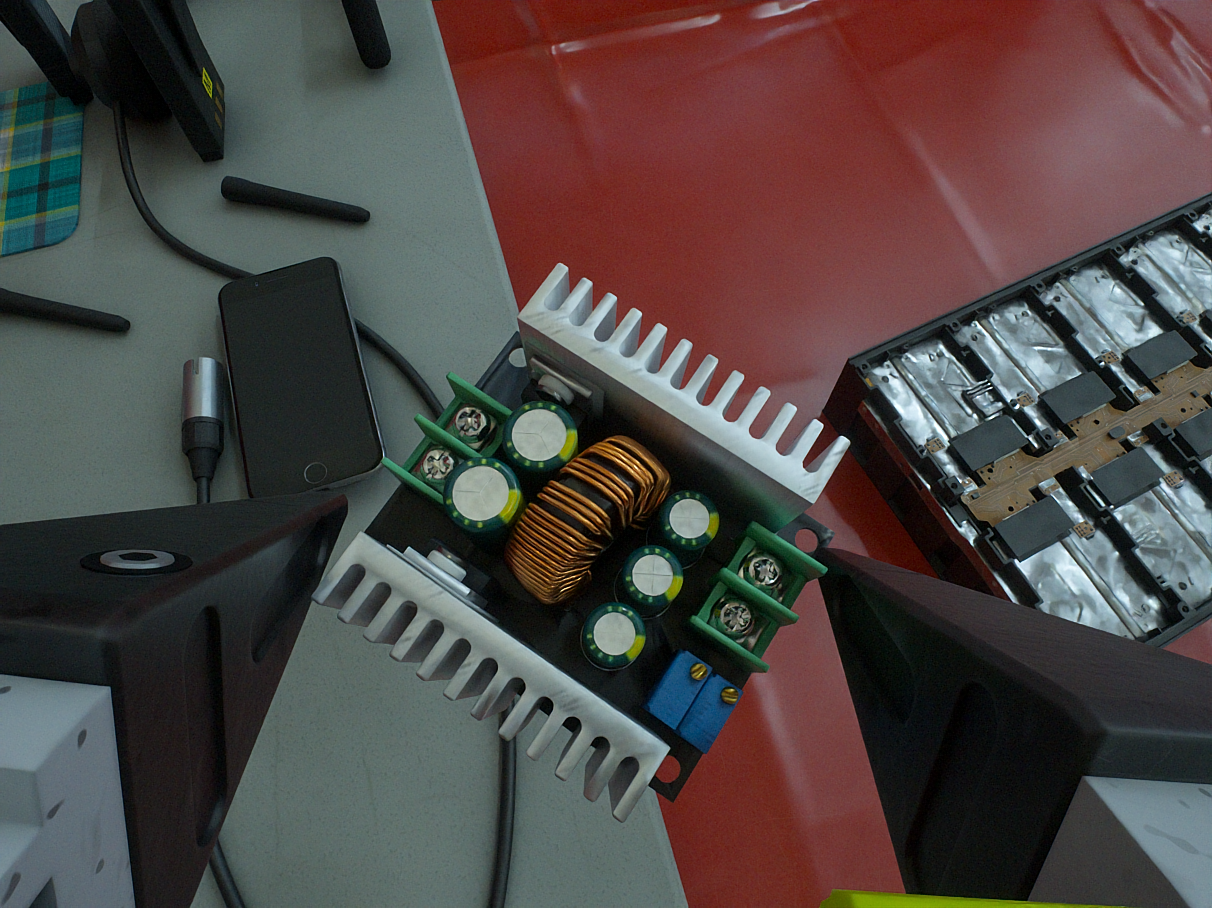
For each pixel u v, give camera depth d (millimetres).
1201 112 1523
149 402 408
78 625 50
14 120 502
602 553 114
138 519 79
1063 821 57
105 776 52
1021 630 78
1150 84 1559
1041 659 68
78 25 441
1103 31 1631
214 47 532
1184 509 1011
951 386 1097
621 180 1457
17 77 524
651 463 103
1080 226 1396
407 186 471
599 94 1560
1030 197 1427
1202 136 1493
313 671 346
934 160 1470
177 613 60
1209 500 1015
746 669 113
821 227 1401
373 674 345
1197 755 56
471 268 443
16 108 507
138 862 57
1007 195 1430
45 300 426
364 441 375
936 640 78
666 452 113
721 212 1420
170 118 502
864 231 1396
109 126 500
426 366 415
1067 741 57
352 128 494
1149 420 1069
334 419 380
